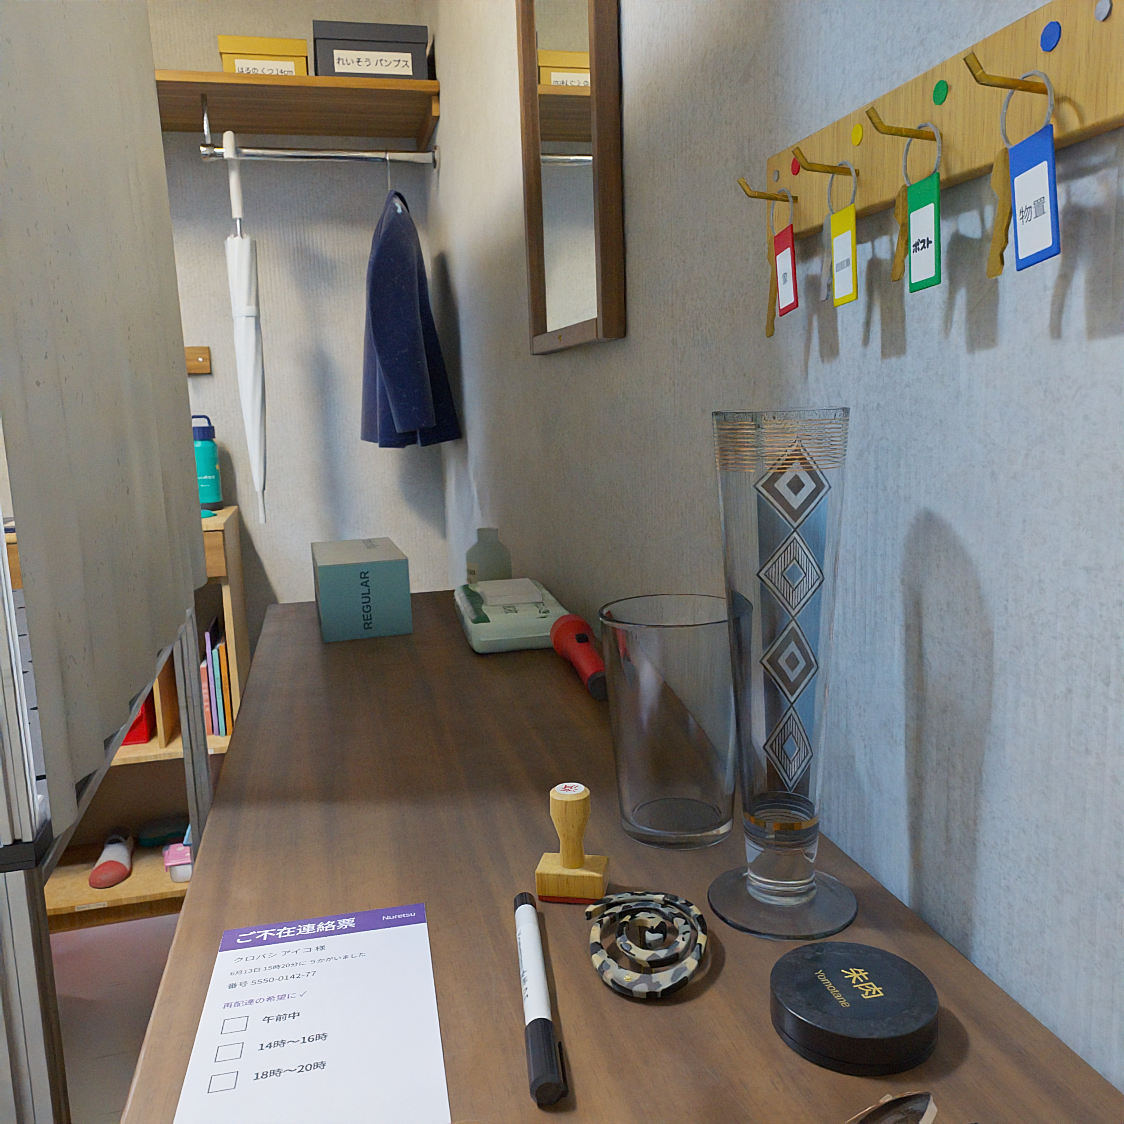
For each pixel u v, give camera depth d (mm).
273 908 519
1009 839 435
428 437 2067
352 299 2408
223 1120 367
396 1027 416
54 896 2182
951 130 420
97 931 1701
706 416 743
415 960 465
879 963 421
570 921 495
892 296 492
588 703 839
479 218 1678
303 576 2478
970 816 461
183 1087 386
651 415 868
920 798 500
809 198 542
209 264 2324
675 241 780
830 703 585
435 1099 373
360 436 2311
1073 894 399
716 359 716
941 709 477
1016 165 368
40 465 727
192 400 2358
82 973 1577
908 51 466
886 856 537
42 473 729
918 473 481
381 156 2083
